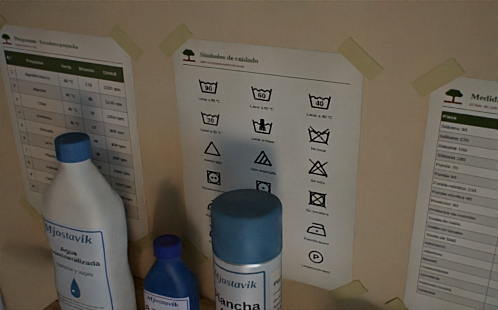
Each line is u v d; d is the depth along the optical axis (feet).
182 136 2.382
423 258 2.109
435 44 1.804
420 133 1.936
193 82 2.254
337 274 2.307
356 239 2.209
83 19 2.378
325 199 2.196
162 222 2.632
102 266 2.292
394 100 1.932
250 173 2.303
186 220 2.561
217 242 1.890
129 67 2.364
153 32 2.251
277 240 1.894
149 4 2.209
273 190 2.285
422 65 1.847
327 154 2.117
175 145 2.423
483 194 1.917
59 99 2.610
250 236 1.831
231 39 2.113
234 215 1.824
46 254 3.111
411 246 2.111
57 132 2.699
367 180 2.091
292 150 2.176
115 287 2.355
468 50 1.768
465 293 2.089
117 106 2.474
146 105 2.408
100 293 2.340
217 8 2.089
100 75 2.449
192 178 2.446
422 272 2.133
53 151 2.762
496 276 2.010
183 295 2.194
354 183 2.114
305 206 2.248
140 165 2.548
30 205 2.997
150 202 2.616
